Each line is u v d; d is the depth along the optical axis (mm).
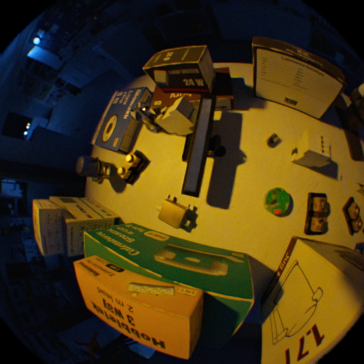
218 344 102
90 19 523
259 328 694
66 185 1381
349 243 124
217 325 110
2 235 1948
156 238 268
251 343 664
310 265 107
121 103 359
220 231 264
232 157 266
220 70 242
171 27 1156
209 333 111
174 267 169
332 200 168
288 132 219
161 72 210
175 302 102
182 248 239
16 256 2152
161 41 1217
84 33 869
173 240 273
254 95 243
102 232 232
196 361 523
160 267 164
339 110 139
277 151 230
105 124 378
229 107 263
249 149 253
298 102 181
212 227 271
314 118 187
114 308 112
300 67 101
